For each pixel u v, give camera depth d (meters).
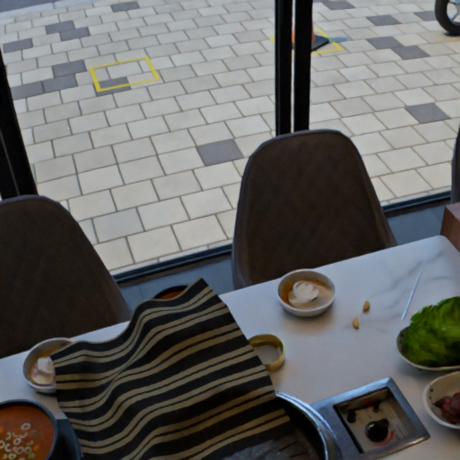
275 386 1.330
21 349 1.601
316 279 1.535
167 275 2.567
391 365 1.399
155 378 1.268
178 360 1.295
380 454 1.237
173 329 1.305
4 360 1.294
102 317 1.668
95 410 1.236
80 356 1.274
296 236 1.862
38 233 1.480
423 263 1.635
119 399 1.224
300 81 2.290
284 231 1.837
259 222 1.785
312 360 1.387
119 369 1.309
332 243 1.930
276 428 1.287
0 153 1.901
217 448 1.235
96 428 1.206
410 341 1.366
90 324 1.672
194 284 1.401
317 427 1.231
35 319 1.588
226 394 1.265
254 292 1.511
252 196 1.730
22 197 1.432
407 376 1.382
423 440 1.271
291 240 1.863
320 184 1.807
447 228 1.707
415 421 1.299
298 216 1.831
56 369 1.234
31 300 1.555
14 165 1.954
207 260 2.643
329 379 1.356
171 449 1.188
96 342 1.347
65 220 1.504
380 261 1.629
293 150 1.716
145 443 1.172
